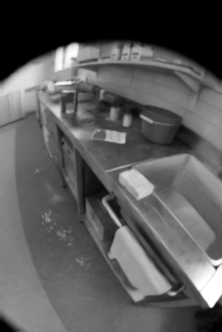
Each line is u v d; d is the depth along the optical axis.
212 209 0.662
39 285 0.931
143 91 0.843
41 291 0.902
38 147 2.139
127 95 0.996
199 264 0.310
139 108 0.940
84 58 1.185
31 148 2.112
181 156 0.673
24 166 1.802
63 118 0.806
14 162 1.847
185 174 0.759
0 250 1.031
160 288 0.327
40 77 2.669
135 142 0.657
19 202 1.413
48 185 1.620
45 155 1.999
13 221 1.255
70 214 1.413
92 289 0.992
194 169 0.692
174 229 0.374
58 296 0.907
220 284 0.268
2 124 2.799
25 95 2.869
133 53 0.478
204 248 0.620
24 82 2.503
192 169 0.703
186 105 0.637
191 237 0.365
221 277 0.281
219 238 0.585
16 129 2.665
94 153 0.555
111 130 0.719
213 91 0.440
